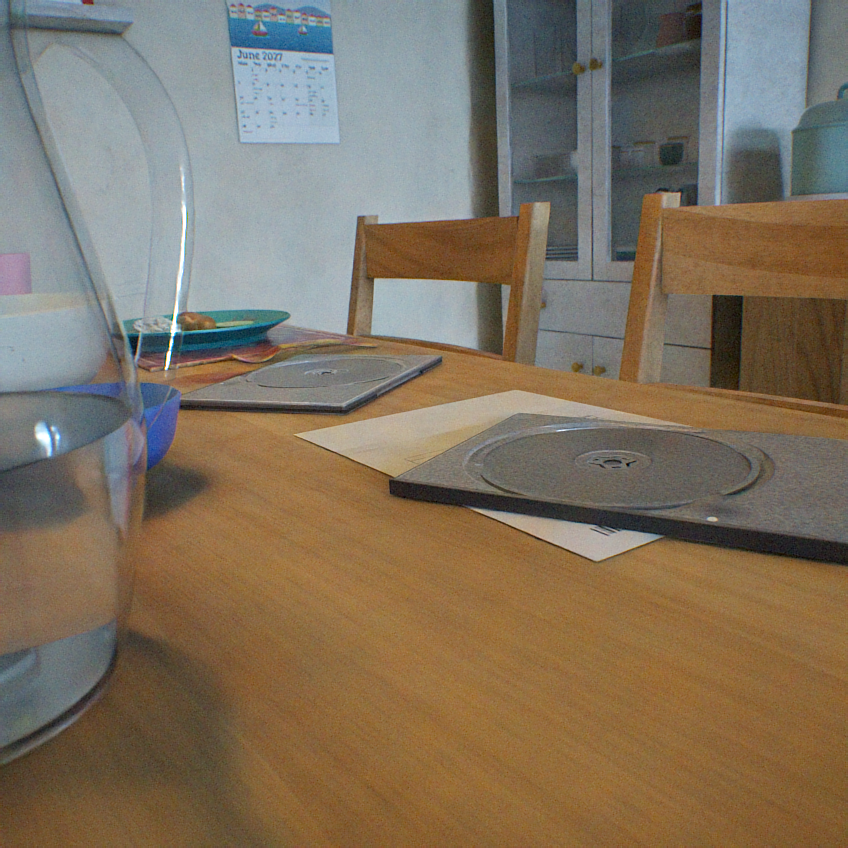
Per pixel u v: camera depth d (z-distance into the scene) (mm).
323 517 333
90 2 1845
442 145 2508
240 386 586
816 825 154
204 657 228
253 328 808
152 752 187
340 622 244
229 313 957
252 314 944
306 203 2288
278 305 2292
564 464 363
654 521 294
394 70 2372
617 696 199
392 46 2355
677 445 384
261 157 2192
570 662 215
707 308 1915
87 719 201
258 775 177
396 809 164
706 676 205
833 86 1917
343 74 2284
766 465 349
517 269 873
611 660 215
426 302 2573
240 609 255
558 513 313
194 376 681
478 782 171
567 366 2342
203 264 2153
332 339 772
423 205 2506
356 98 2319
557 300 2329
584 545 289
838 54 1894
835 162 1594
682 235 709
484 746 183
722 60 1780
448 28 2450
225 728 194
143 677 219
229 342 817
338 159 2320
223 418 521
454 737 186
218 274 2180
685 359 1993
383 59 2346
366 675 214
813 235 629
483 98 2564
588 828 156
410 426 472
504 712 195
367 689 208
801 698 194
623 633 229
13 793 175
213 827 162
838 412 615
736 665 210
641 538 293
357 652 226
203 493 372
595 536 297
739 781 167
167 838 159
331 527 322
